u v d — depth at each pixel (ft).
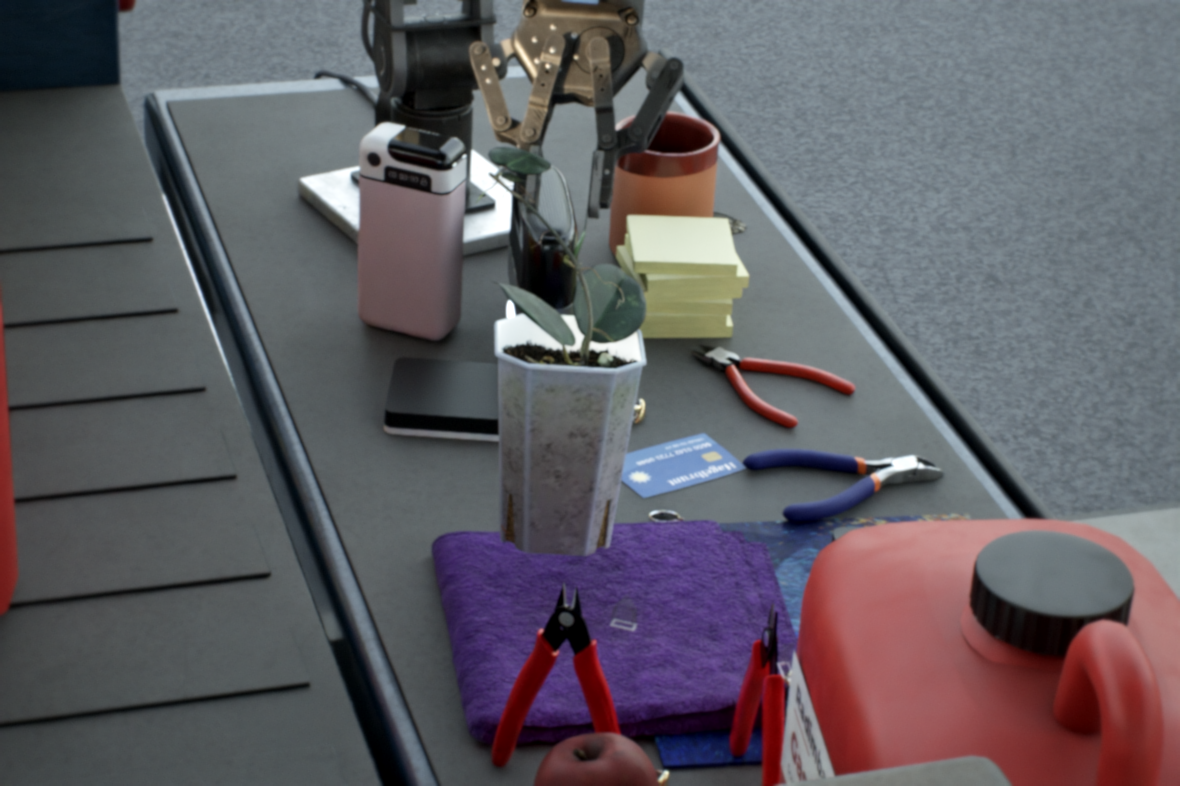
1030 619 3.904
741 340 6.466
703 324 6.439
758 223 7.040
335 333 6.384
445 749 4.993
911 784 2.275
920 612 4.101
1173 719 3.885
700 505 5.796
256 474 5.829
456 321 6.396
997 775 2.297
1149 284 13.124
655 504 5.790
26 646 5.225
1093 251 13.413
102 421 5.989
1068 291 13.009
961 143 14.492
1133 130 14.777
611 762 4.647
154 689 5.106
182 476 5.783
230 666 5.185
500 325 5.321
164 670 5.162
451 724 5.062
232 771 4.901
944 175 14.115
